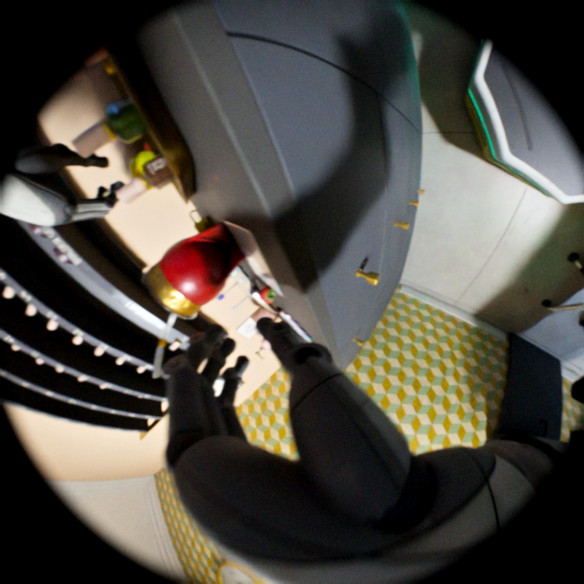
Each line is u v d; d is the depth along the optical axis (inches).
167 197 7.42
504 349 11.73
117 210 4.88
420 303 29.38
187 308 4.90
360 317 11.25
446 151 8.86
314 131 1.98
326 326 6.13
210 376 2.98
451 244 17.88
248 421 23.84
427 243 22.21
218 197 3.33
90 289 4.56
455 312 23.05
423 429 12.92
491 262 12.34
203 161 2.21
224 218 4.50
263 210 2.22
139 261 7.70
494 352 13.04
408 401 17.52
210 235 5.13
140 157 3.53
